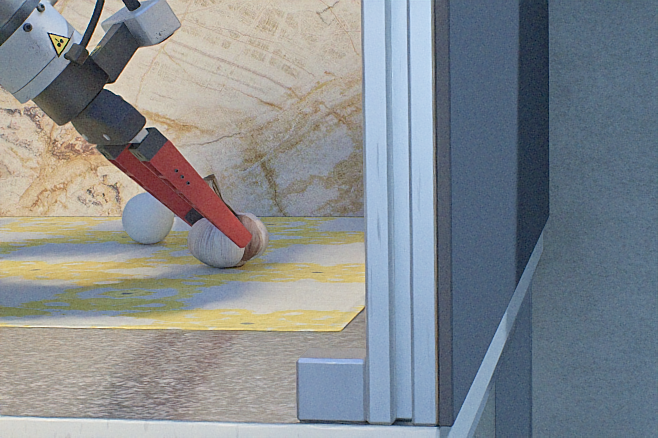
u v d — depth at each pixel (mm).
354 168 1499
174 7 1515
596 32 1576
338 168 1502
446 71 620
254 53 1505
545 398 1626
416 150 626
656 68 1568
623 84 1576
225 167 1522
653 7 1562
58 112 1061
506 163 921
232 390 714
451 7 624
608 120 1583
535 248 1341
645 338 1599
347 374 642
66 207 1557
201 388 719
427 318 632
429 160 625
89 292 1023
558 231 1605
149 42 1058
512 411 1452
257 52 1504
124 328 887
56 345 836
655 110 1573
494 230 835
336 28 1488
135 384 731
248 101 1511
